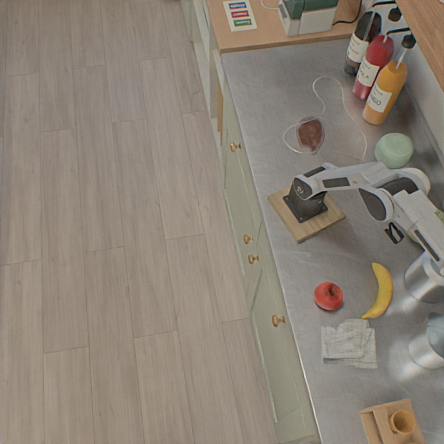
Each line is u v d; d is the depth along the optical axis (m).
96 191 2.321
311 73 1.482
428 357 1.004
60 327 2.008
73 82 2.648
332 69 1.491
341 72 1.485
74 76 2.669
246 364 1.946
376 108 1.327
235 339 1.994
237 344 1.984
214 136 2.352
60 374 1.919
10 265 2.135
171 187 2.337
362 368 1.066
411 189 0.844
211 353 1.965
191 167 2.394
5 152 2.422
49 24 2.862
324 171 1.093
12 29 2.838
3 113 2.540
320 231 1.225
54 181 2.345
